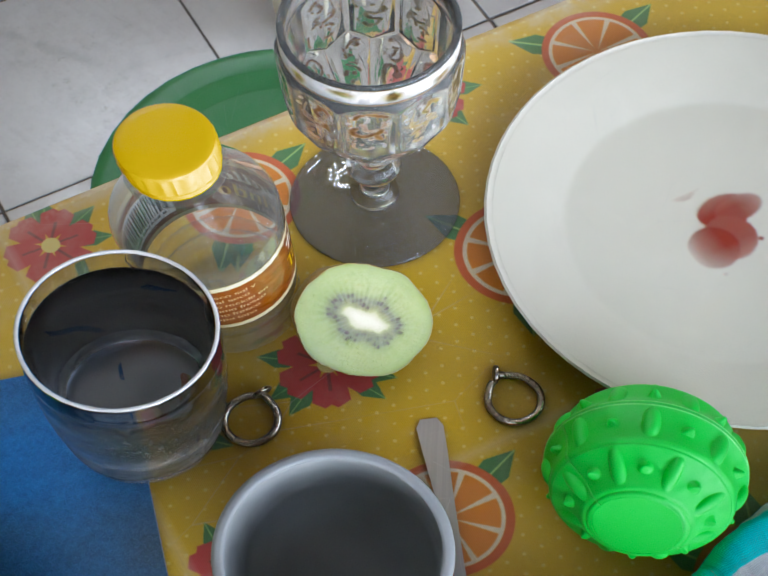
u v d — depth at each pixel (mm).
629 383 469
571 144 524
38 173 1367
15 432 479
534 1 1464
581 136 526
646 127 532
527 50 557
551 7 567
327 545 455
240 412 485
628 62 532
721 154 526
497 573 458
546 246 503
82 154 1377
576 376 490
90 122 1395
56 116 1399
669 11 565
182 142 346
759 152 526
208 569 459
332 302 461
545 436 480
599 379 468
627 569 458
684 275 502
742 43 534
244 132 539
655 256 506
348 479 437
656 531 407
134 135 347
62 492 469
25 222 521
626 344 485
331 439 480
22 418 481
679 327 493
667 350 487
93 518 464
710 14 564
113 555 458
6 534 462
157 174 341
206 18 1455
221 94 895
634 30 561
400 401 486
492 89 548
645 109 535
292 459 386
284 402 486
